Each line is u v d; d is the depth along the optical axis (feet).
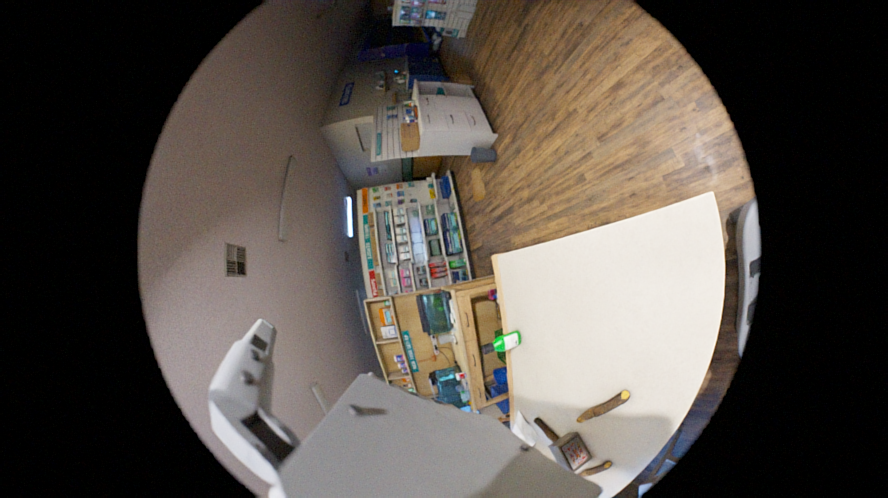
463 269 11.477
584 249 0.825
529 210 5.332
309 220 7.587
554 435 0.858
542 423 1.069
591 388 0.679
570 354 0.928
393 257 10.553
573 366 0.882
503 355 6.584
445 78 8.684
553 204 4.251
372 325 5.923
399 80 8.908
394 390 0.216
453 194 11.425
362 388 0.169
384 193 11.831
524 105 4.003
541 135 3.890
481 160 6.399
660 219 0.357
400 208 10.909
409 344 6.412
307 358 4.907
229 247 2.246
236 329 1.993
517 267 1.560
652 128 1.086
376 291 10.728
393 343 6.289
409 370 5.757
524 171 5.101
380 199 11.719
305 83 4.515
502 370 5.911
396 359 5.776
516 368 1.684
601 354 0.670
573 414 0.760
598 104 1.906
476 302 7.198
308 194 7.442
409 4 2.386
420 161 13.547
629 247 0.537
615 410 0.436
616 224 0.595
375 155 6.270
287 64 2.439
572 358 0.904
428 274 10.671
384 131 6.448
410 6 2.526
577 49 1.426
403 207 11.484
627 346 0.508
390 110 6.665
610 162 2.262
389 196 11.423
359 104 8.506
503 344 1.529
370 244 11.034
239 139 1.983
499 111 5.285
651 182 1.520
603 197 2.685
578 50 1.426
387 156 6.327
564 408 0.873
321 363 5.780
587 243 0.798
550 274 1.142
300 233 6.586
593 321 0.765
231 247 2.329
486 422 0.199
